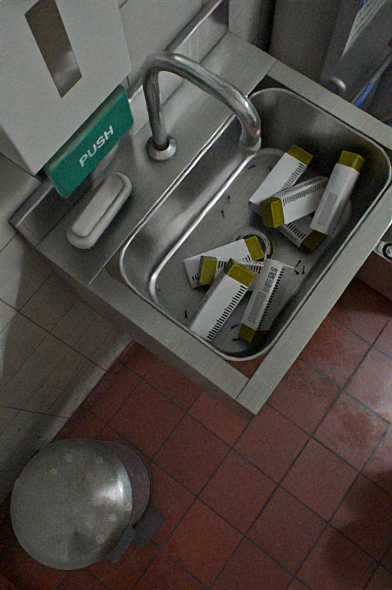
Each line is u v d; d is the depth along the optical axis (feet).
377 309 5.089
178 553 4.515
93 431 4.810
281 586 4.432
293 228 2.577
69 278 2.357
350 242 2.213
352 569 4.460
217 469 4.701
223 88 1.633
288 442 4.756
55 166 1.429
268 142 2.758
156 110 2.038
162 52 1.716
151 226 2.324
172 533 4.560
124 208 2.273
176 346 2.101
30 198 2.040
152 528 4.440
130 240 2.237
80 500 3.452
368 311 5.085
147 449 4.758
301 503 4.611
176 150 2.338
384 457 4.708
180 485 4.668
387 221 2.237
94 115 1.464
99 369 4.413
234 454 4.735
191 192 2.470
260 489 4.649
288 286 2.586
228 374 2.066
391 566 4.462
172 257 2.639
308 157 2.589
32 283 2.504
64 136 1.386
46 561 3.421
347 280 2.166
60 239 2.237
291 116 2.543
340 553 4.496
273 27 2.961
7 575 4.487
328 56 2.926
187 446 4.760
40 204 2.058
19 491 3.522
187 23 2.268
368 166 2.462
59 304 2.917
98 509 3.449
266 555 4.500
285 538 4.535
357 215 2.524
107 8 1.225
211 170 2.518
